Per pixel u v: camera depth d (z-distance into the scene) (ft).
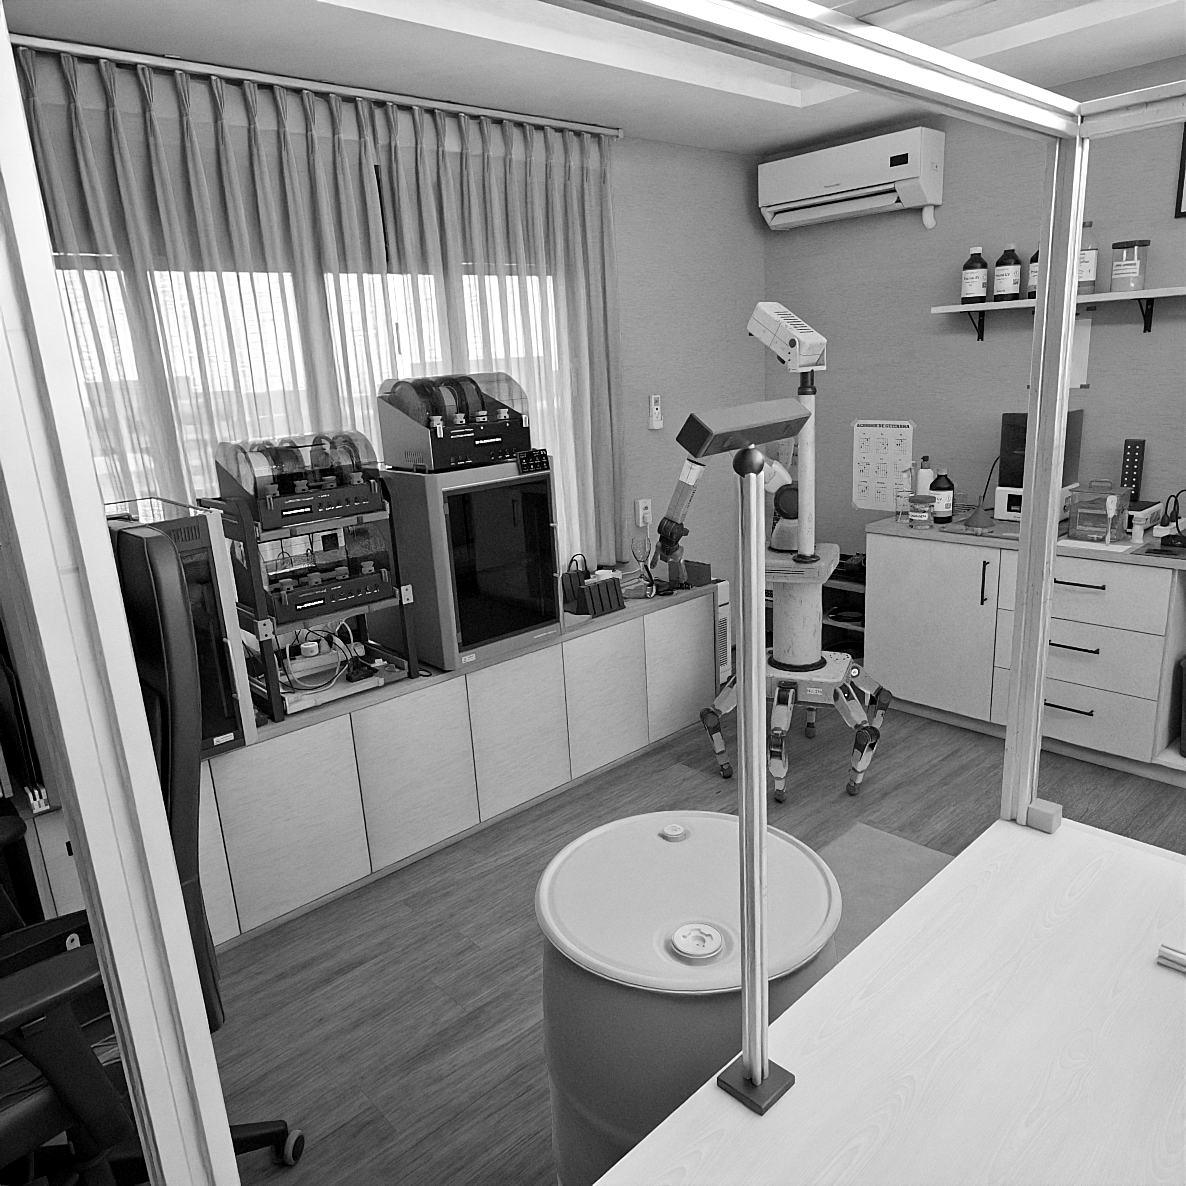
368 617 10.171
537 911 4.463
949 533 11.134
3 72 1.255
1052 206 3.921
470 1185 5.676
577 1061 4.265
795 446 14.832
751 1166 2.820
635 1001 3.998
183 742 4.740
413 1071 6.616
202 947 4.895
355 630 9.797
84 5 6.904
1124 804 9.682
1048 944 3.749
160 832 1.567
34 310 1.322
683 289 13.360
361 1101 6.374
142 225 8.089
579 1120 4.363
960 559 11.095
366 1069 6.661
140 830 1.544
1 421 1.315
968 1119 2.942
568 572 11.591
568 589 11.489
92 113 7.852
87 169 7.770
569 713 10.584
